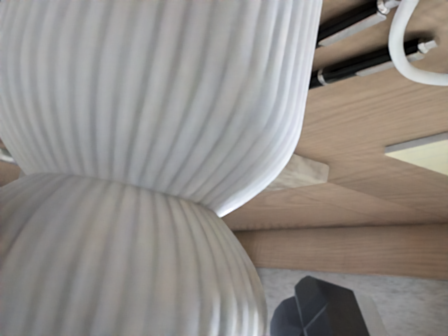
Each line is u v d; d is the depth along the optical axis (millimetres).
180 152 107
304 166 574
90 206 102
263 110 111
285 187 641
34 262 94
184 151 107
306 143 531
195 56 103
